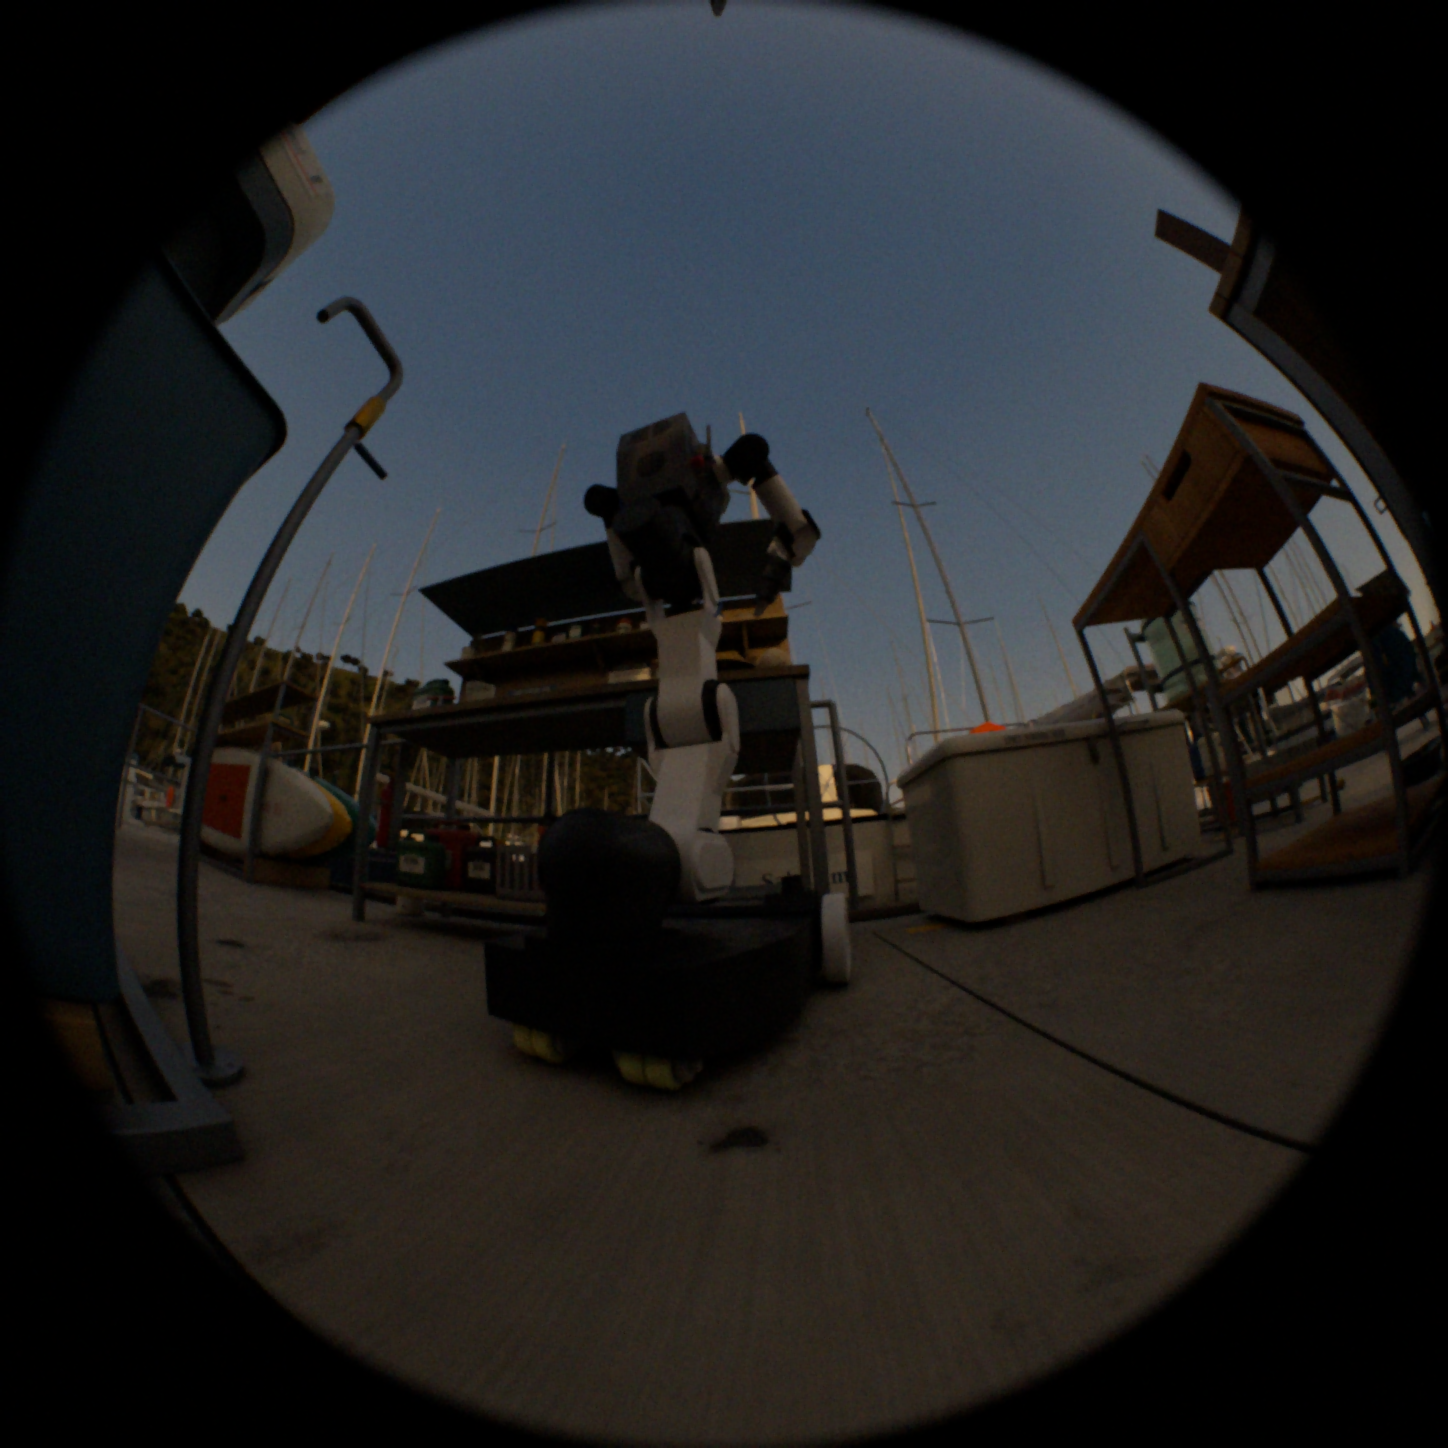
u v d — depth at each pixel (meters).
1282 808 0.750
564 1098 0.338
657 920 0.499
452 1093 0.297
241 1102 0.111
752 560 1.889
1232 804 1.173
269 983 0.387
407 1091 0.271
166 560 0.140
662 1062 0.370
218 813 1.569
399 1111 0.229
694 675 0.910
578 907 0.446
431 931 1.273
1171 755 1.022
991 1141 0.193
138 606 0.118
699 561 0.922
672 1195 0.193
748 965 0.465
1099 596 0.994
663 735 0.911
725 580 2.025
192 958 0.157
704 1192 0.197
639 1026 0.377
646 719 0.928
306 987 0.443
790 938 0.554
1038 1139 0.169
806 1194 0.186
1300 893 0.230
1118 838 0.990
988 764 1.137
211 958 0.347
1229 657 4.536
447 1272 0.067
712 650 1.011
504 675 2.095
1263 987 0.145
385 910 1.581
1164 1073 0.155
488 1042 0.456
